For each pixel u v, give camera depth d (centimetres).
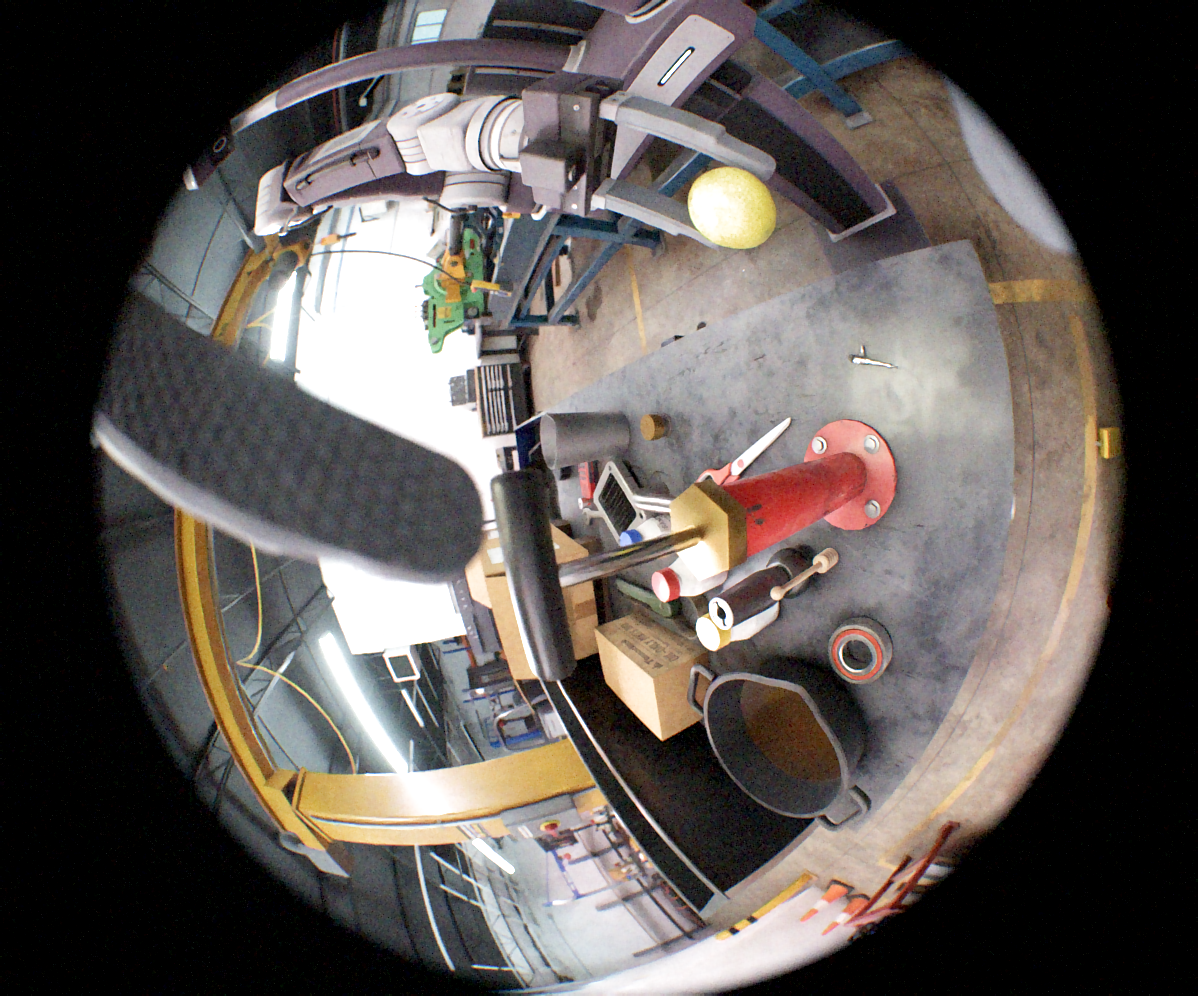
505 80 21.6
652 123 10.8
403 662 466.4
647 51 10.8
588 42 14.7
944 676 15.2
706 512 16.9
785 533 18.7
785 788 29.0
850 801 20.7
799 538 33.7
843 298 23.1
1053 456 25.8
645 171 172.9
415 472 5.0
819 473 21.1
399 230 430.7
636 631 65.2
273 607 235.2
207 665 45.8
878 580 24.3
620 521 71.4
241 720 47.2
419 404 492.3
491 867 403.5
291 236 100.7
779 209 102.6
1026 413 35.6
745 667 43.5
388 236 422.7
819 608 31.3
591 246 269.7
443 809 74.0
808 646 32.6
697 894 28.4
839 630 26.9
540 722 584.1
